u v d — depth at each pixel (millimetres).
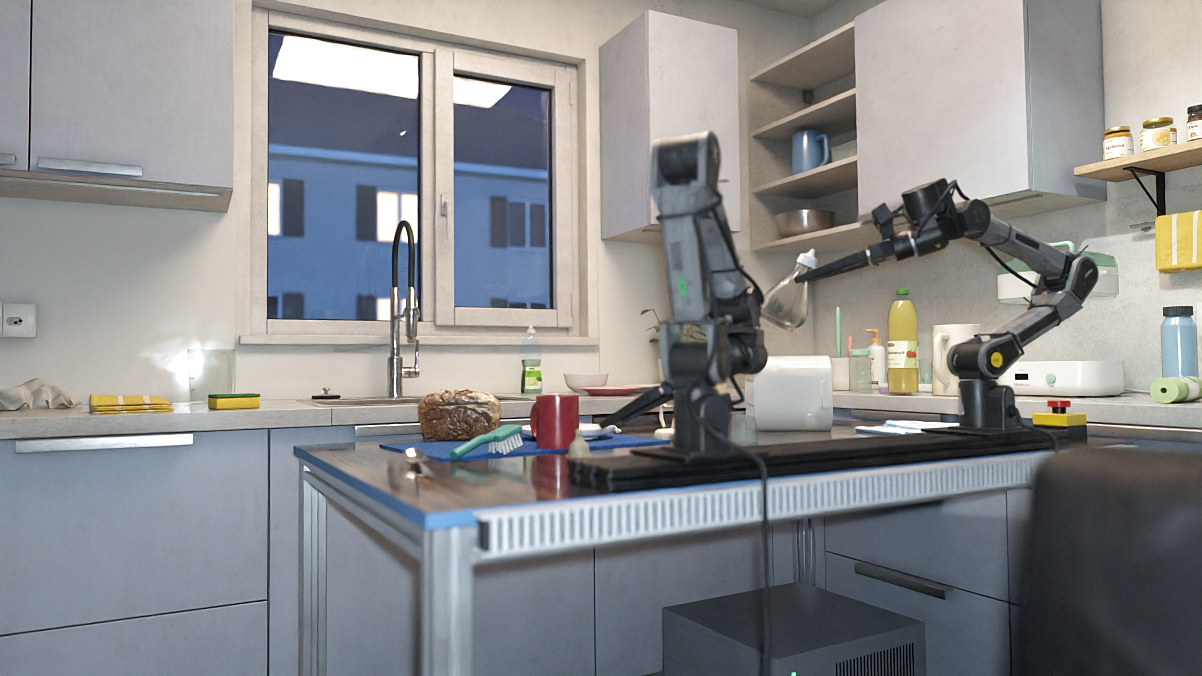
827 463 1154
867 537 2224
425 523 850
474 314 2670
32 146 1793
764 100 3198
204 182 1952
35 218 2076
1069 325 2343
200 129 1952
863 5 3076
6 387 2034
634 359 2893
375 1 2512
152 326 2190
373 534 1846
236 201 2305
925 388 2360
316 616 1598
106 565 1602
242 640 1711
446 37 2654
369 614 1835
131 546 1623
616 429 1793
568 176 2852
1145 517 513
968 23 2256
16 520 1537
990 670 1881
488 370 2634
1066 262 1485
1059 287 1512
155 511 1645
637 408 1257
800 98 3286
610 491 974
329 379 2400
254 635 1722
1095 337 2276
